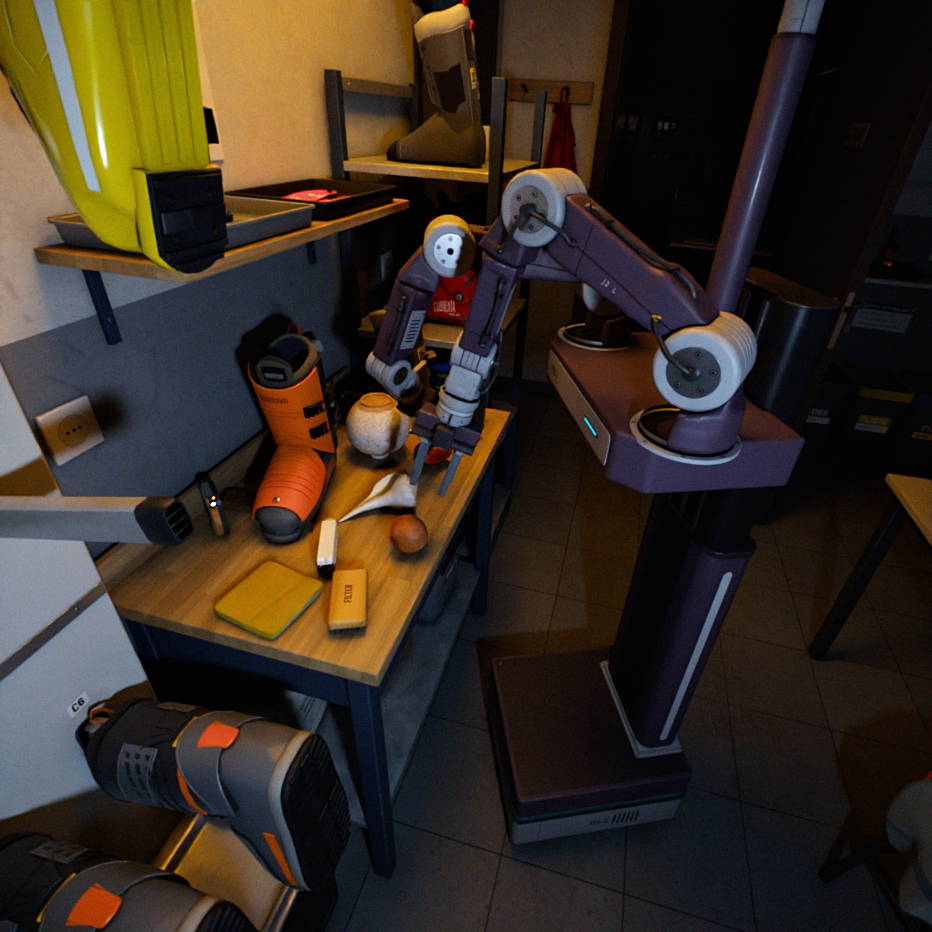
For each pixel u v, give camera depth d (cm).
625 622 136.7
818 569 228.4
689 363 63.8
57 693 73.7
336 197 127.1
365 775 104.2
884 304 281.1
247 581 94.3
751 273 89.1
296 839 69.8
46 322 77.9
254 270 119.1
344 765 128.6
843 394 274.7
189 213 32.9
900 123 175.3
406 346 99.8
